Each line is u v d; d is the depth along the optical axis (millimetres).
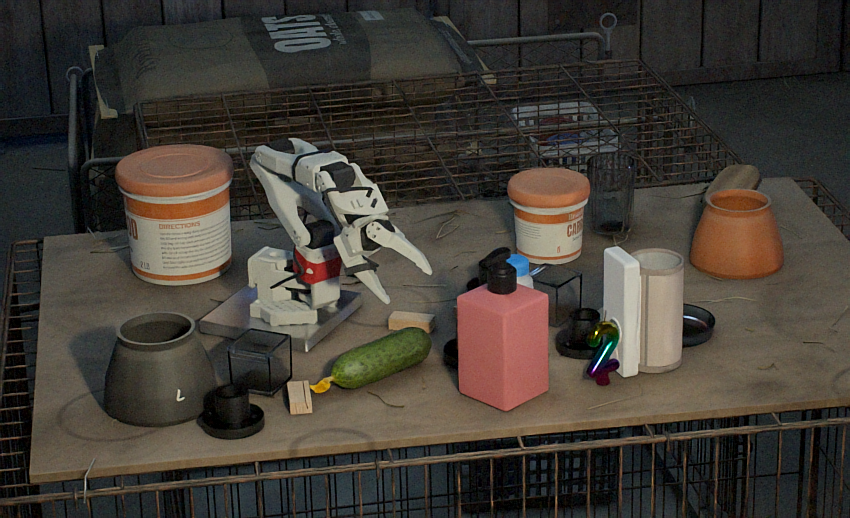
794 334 2492
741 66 5888
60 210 5110
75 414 2350
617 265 2351
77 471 2228
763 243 2647
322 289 2497
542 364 2345
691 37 5832
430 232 2832
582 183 2700
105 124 4017
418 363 2431
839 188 5095
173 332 2391
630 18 5773
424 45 3814
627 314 2357
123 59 3872
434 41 3828
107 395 2341
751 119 5597
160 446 2271
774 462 3804
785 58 5908
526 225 2700
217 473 3794
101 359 2484
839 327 2507
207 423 2290
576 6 5732
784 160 5291
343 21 3963
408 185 3909
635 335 2372
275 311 2517
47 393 2402
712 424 3168
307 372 2433
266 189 2511
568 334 2467
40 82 5491
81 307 2629
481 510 3629
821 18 5874
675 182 3080
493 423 2298
